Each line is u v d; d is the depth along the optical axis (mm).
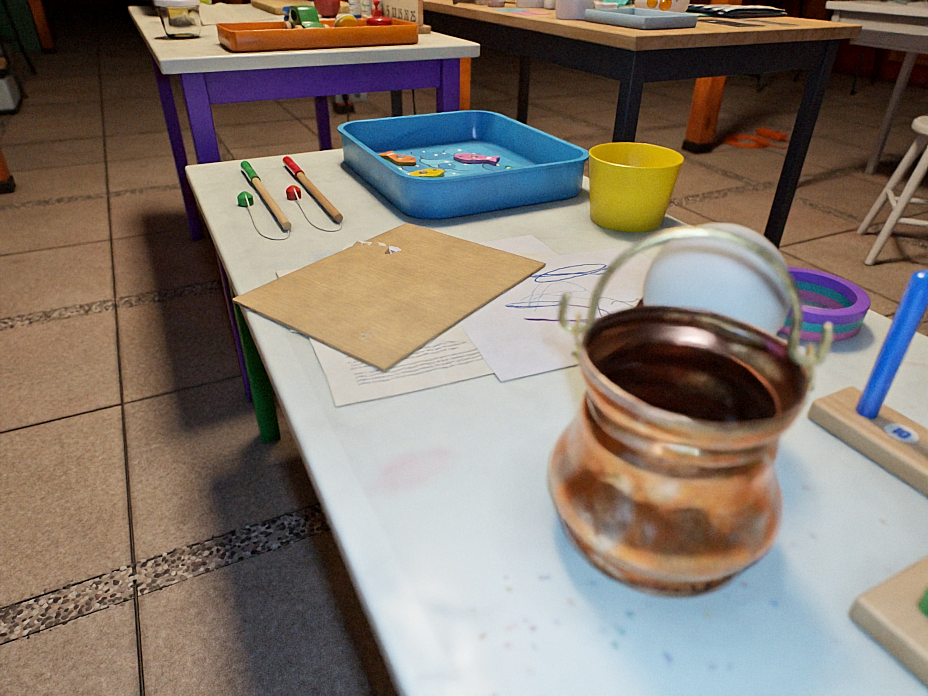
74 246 2209
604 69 1213
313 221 866
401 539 401
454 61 1297
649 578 365
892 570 387
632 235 840
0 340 1680
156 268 2069
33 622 985
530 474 453
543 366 569
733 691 322
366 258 750
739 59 1246
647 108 4325
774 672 330
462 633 347
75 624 983
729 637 347
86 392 1490
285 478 1259
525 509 425
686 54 1183
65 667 924
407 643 341
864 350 603
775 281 414
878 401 476
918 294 430
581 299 678
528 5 1561
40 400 1462
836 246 2312
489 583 374
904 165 2207
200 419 1412
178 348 1661
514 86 4960
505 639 344
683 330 407
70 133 3526
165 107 2028
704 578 345
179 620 990
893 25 2326
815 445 485
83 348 1652
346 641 965
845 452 478
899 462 451
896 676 330
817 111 1411
